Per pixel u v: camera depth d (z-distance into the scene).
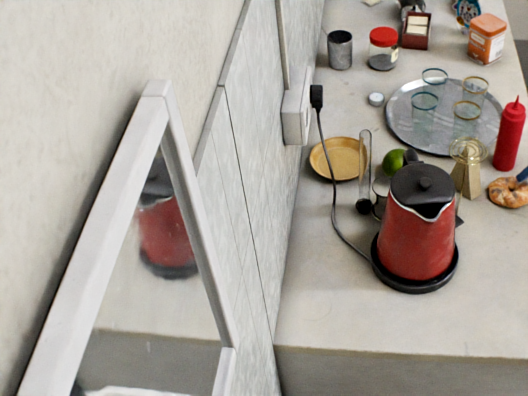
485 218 1.317
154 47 0.520
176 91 0.584
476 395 1.230
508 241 1.269
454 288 1.209
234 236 0.810
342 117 1.591
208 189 0.675
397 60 1.732
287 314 1.216
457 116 1.422
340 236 1.325
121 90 0.457
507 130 1.314
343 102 1.631
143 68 0.498
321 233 1.343
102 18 0.417
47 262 0.359
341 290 1.239
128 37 0.464
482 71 1.661
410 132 1.521
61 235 0.376
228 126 0.754
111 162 0.446
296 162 1.410
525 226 1.289
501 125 1.325
